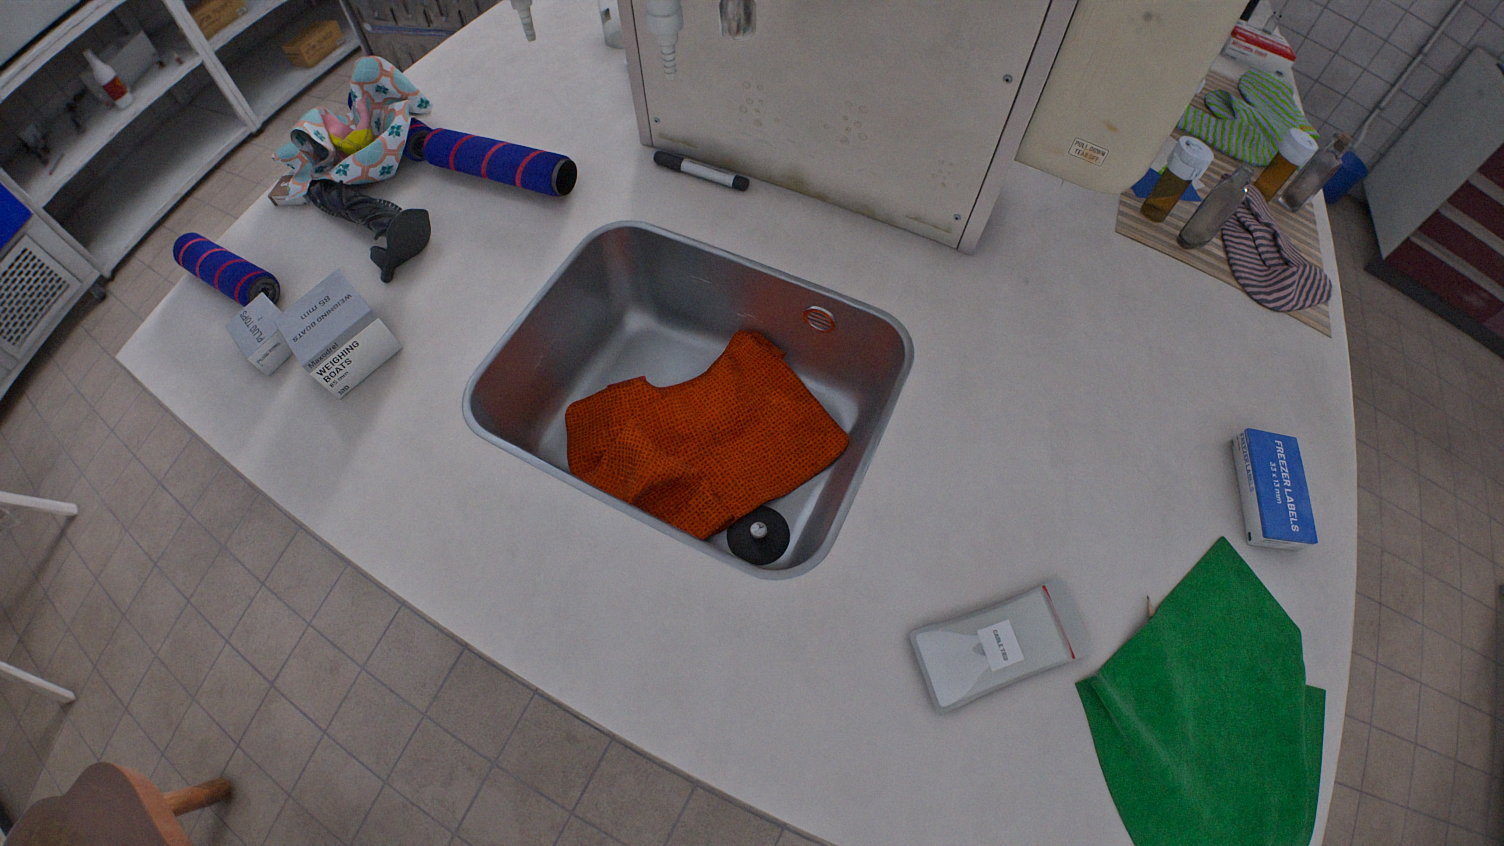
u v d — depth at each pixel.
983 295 0.640
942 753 0.435
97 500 1.427
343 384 0.566
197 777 1.105
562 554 0.507
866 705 0.453
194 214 2.013
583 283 0.691
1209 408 0.579
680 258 0.694
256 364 0.565
